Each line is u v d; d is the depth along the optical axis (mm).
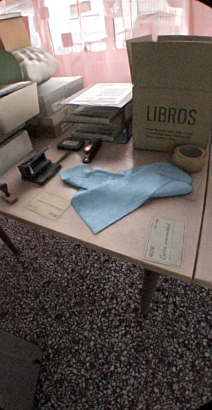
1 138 708
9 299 1124
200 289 1039
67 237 492
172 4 681
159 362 824
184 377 761
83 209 534
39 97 768
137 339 909
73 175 656
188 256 404
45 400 749
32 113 711
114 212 514
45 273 1225
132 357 855
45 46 968
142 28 742
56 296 1113
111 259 1243
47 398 756
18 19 710
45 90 824
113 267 1203
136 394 742
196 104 539
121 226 482
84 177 635
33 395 729
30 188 637
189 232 446
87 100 751
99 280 1154
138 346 886
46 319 1025
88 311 1035
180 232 448
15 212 564
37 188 632
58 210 547
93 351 893
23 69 708
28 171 657
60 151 790
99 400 739
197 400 671
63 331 973
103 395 753
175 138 640
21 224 1552
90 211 527
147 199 537
